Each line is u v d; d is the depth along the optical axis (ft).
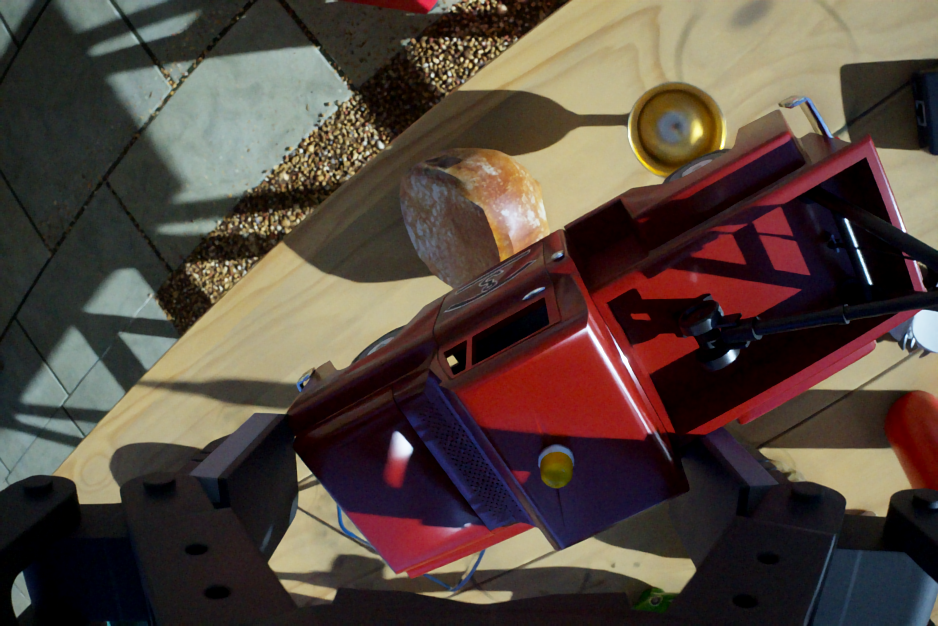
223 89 4.190
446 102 1.433
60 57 4.399
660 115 1.238
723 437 0.381
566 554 1.790
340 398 0.415
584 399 0.336
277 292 1.709
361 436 0.405
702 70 1.277
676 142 1.248
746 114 1.286
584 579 1.809
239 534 0.220
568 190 1.441
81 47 4.324
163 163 4.503
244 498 0.340
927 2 1.081
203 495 0.287
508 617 0.209
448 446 0.401
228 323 1.783
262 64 4.065
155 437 2.024
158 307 4.976
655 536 1.703
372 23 3.817
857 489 1.514
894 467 1.468
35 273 5.227
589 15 1.292
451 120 1.445
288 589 2.126
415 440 0.402
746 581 0.189
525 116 1.404
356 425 0.404
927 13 1.090
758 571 0.194
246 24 3.986
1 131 4.800
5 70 4.577
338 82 4.000
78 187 4.779
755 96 1.267
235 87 4.165
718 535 0.335
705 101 1.122
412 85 3.915
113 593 0.273
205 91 4.224
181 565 0.195
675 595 1.646
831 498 0.280
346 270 1.638
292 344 1.755
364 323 1.679
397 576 1.972
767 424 1.517
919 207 1.246
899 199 1.254
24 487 0.264
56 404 5.754
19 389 5.860
